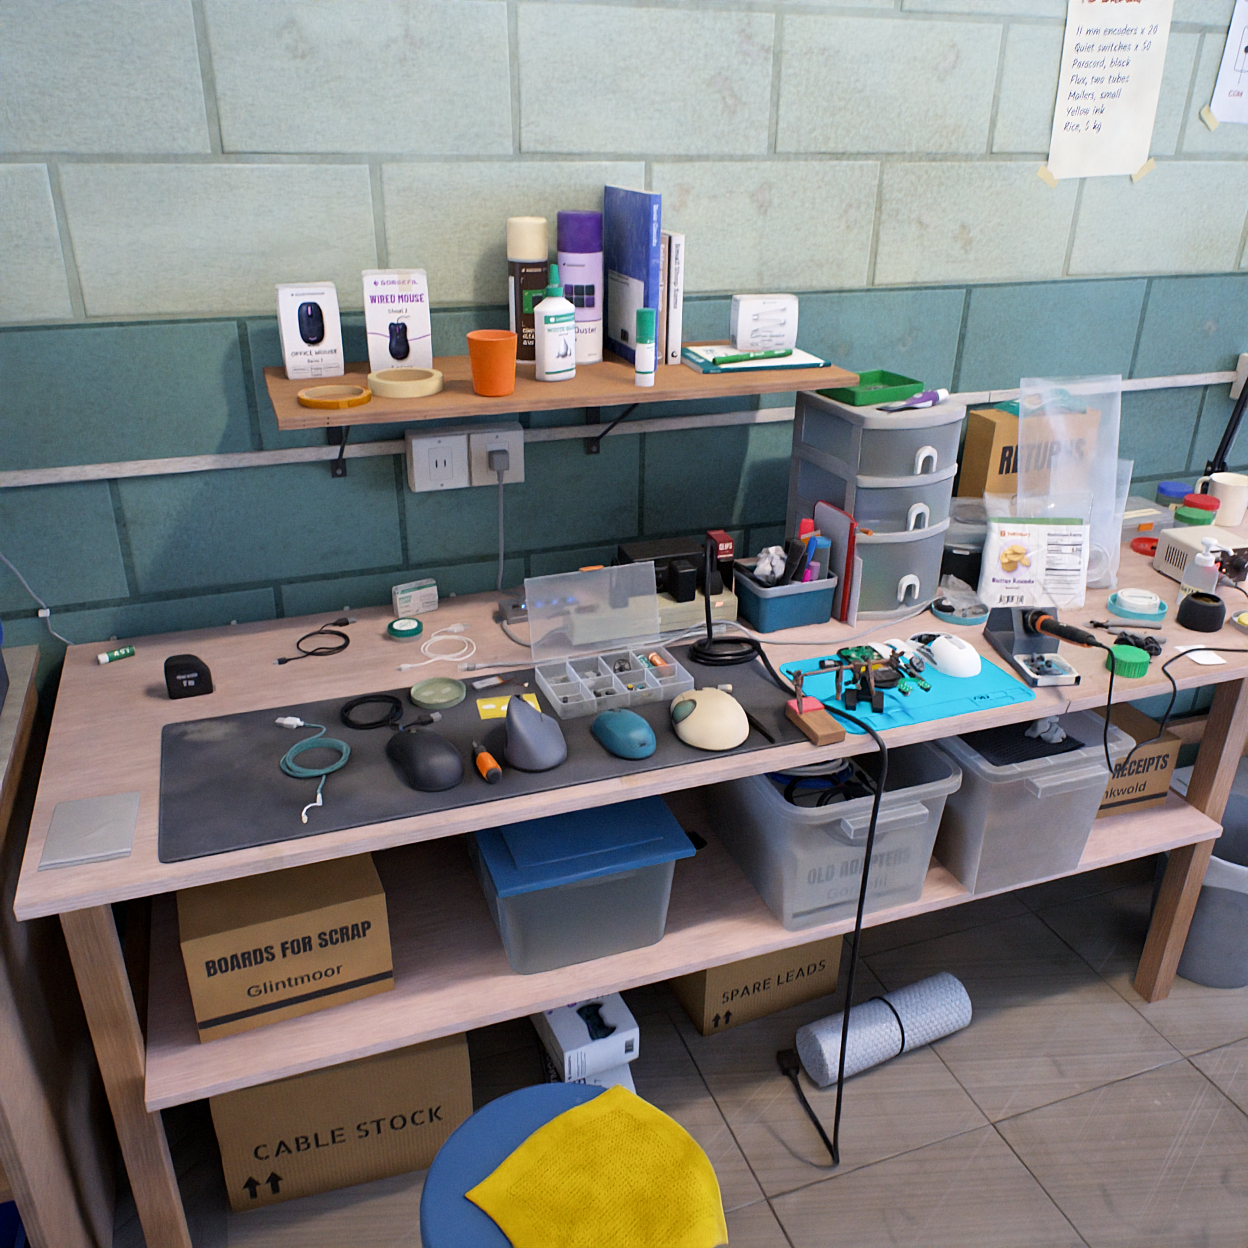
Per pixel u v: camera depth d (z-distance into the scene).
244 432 1.578
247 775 1.289
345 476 1.648
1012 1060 1.882
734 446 1.863
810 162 1.706
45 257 1.404
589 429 1.749
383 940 1.396
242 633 1.639
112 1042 1.270
